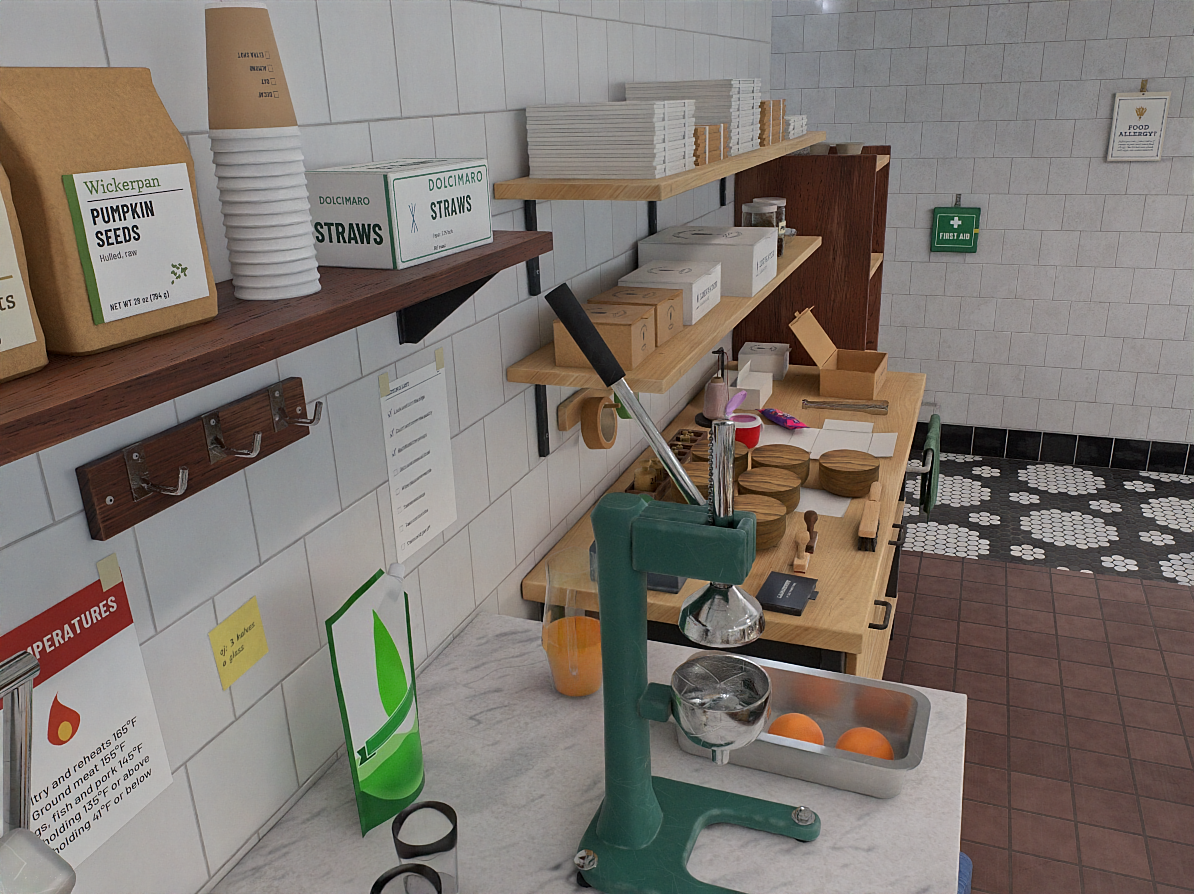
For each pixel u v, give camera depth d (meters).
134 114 0.749
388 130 1.251
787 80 4.466
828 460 2.088
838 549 1.842
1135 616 3.290
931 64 4.236
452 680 1.435
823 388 2.730
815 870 1.068
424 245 1.064
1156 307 4.243
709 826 1.136
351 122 1.178
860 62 4.333
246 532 1.072
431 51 1.328
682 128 1.596
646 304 1.703
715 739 0.966
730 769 1.230
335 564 1.232
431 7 1.318
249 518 1.074
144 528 0.936
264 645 1.116
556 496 1.892
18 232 0.659
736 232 2.236
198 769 1.036
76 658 0.875
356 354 1.232
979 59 4.165
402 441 1.351
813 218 2.931
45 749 0.854
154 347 0.737
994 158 4.272
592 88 1.868
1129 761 2.600
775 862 1.081
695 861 1.086
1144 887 2.197
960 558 3.726
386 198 1.004
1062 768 2.582
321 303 0.876
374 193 1.007
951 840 1.104
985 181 4.316
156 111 0.769
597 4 1.853
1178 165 4.039
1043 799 2.474
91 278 0.708
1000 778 2.553
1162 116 3.979
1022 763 2.606
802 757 1.186
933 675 3.002
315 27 1.100
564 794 1.196
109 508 0.875
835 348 2.903
